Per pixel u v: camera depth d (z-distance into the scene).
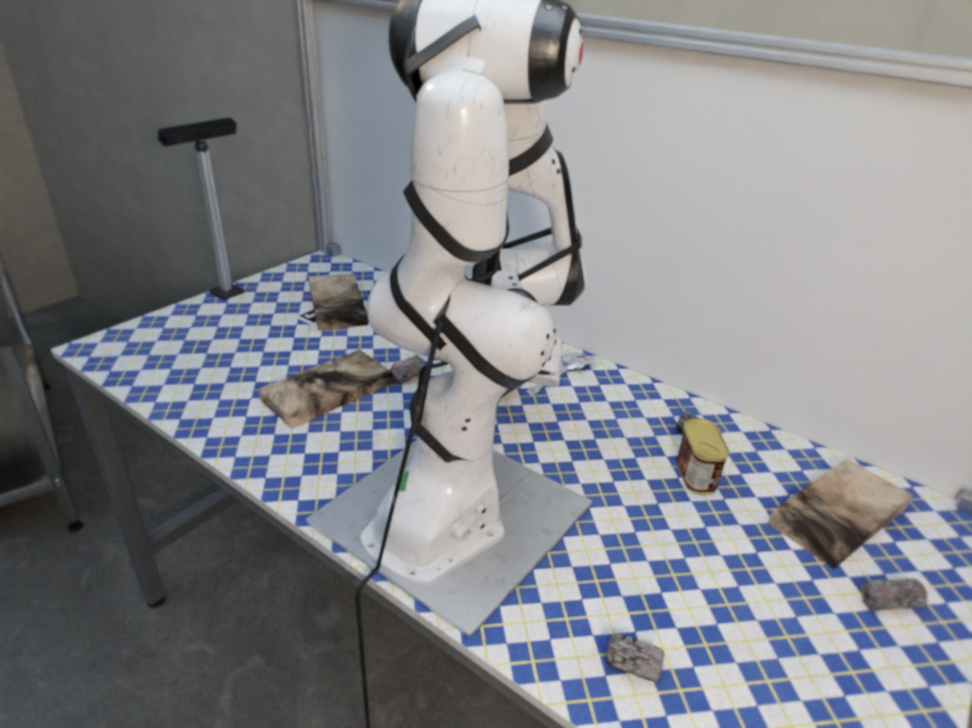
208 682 1.649
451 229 0.743
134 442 2.391
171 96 2.154
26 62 2.637
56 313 3.137
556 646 0.868
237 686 1.644
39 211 3.025
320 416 1.253
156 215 2.524
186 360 1.391
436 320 0.813
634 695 0.816
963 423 1.091
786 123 1.070
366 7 1.482
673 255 1.279
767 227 1.153
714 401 1.354
